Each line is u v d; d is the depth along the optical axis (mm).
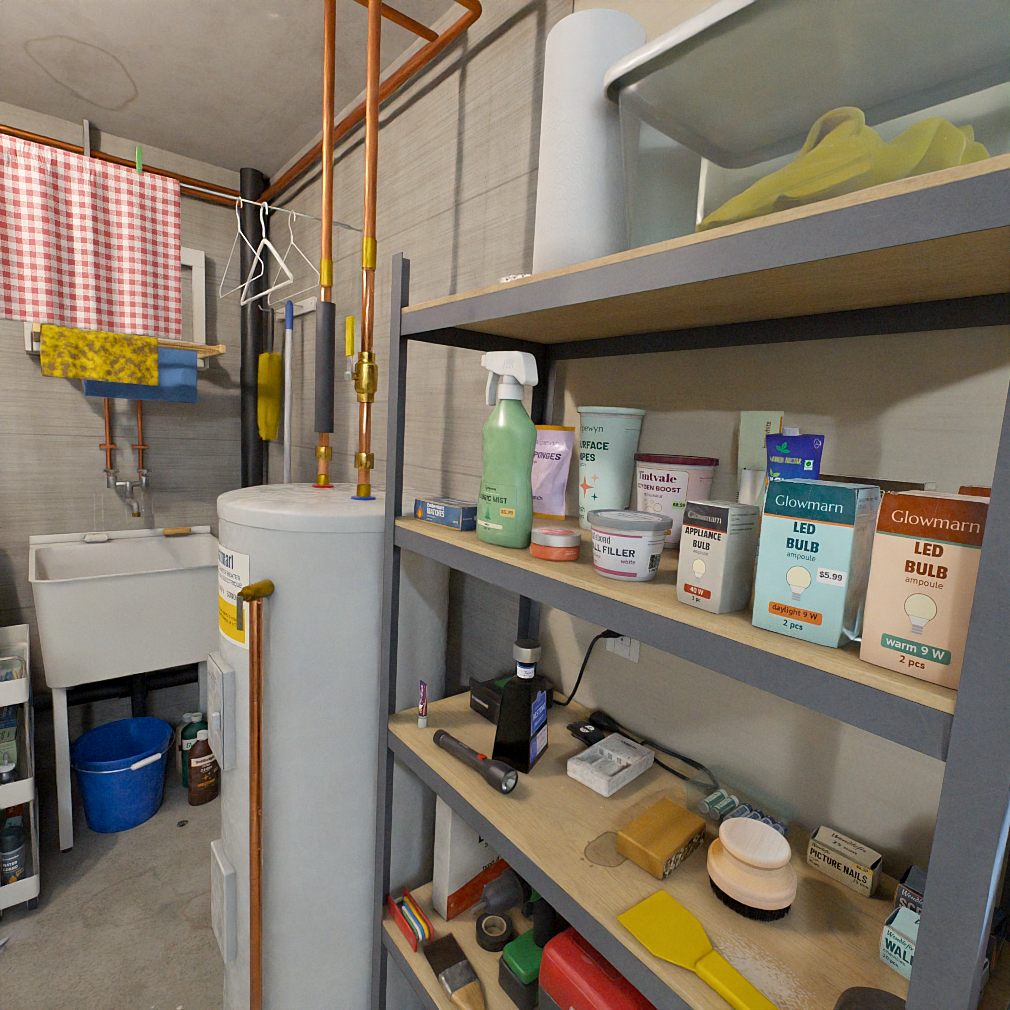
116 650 1746
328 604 985
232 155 2126
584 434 885
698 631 491
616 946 578
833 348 716
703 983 526
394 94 1522
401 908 1021
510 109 1165
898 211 367
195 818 1933
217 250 2265
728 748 849
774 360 774
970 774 347
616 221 651
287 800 1029
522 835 705
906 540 386
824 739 743
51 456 2031
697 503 515
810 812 760
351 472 1823
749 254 443
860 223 384
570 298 592
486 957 936
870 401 687
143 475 2111
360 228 1707
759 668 450
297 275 2121
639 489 812
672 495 772
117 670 1759
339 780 1034
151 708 2340
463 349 1324
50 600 1619
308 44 1469
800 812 771
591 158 633
